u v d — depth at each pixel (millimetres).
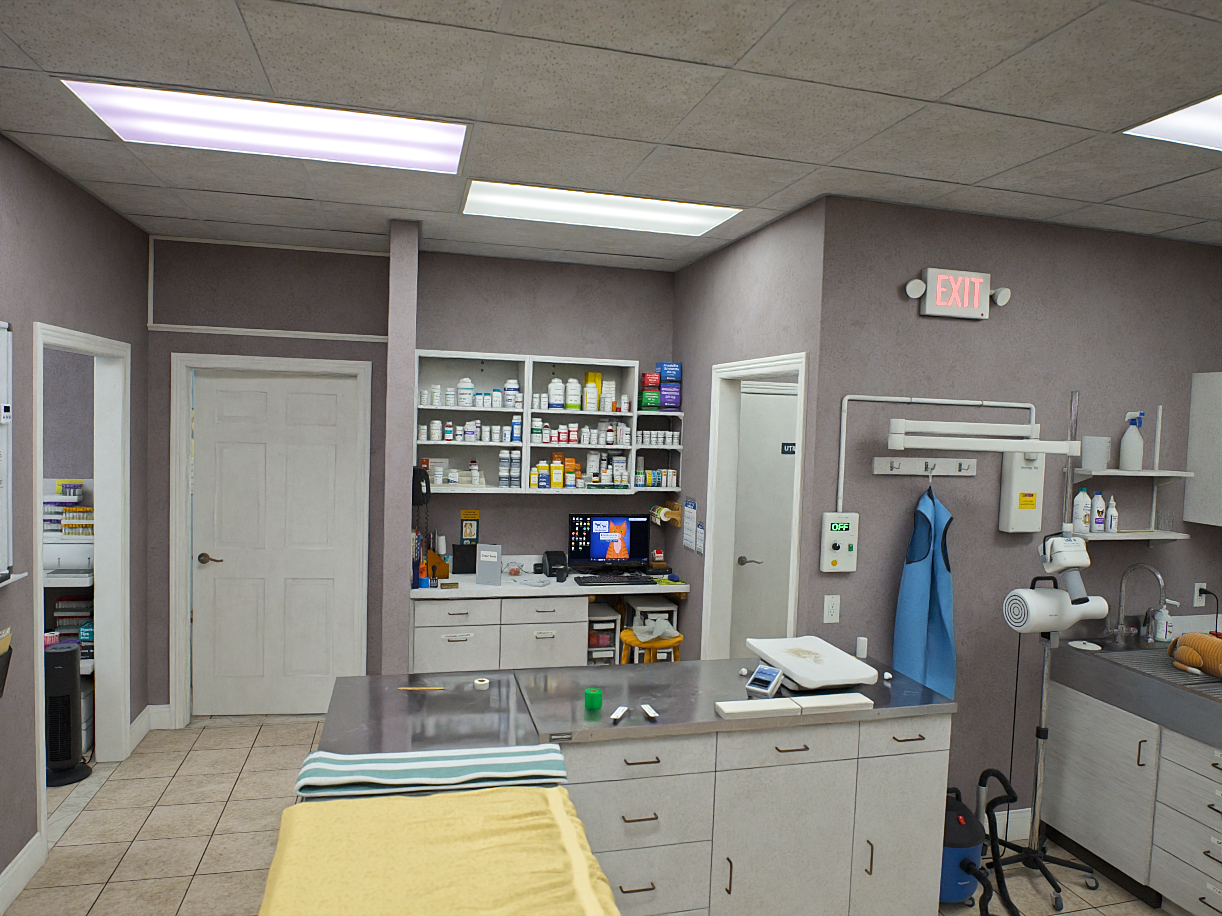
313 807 1824
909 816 2714
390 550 3900
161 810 3571
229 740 4361
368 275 4632
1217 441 3577
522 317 4735
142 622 4346
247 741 4359
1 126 2645
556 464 4550
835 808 2637
